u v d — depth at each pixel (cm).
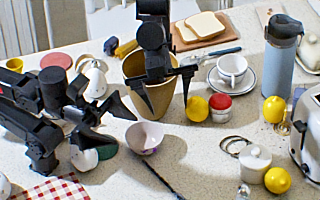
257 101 224.4
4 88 189.9
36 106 185.2
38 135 195.5
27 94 185.7
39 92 184.3
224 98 216.1
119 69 233.1
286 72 215.5
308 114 195.1
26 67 233.2
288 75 216.7
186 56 237.5
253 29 246.8
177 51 237.9
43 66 232.7
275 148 212.0
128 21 296.0
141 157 209.2
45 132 196.5
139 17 187.2
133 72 217.4
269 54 212.6
